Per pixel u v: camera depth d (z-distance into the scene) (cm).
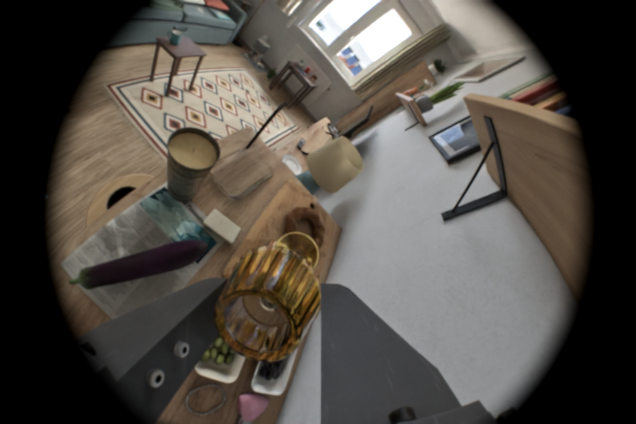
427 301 27.7
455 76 122.8
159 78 104.8
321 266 50.6
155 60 84.3
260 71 231.4
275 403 26.7
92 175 60.2
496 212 27.9
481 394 12.0
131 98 84.1
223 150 41.0
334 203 95.8
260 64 232.3
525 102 16.1
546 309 12.4
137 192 23.5
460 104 74.0
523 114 12.4
